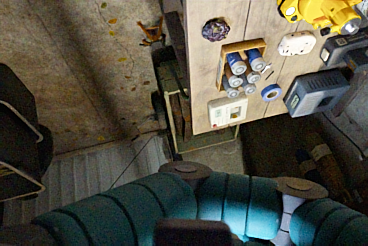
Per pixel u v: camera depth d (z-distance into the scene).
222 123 0.905
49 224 0.082
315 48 0.743
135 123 2.294
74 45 1.493
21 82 1.599
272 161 1.793
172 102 1.716
